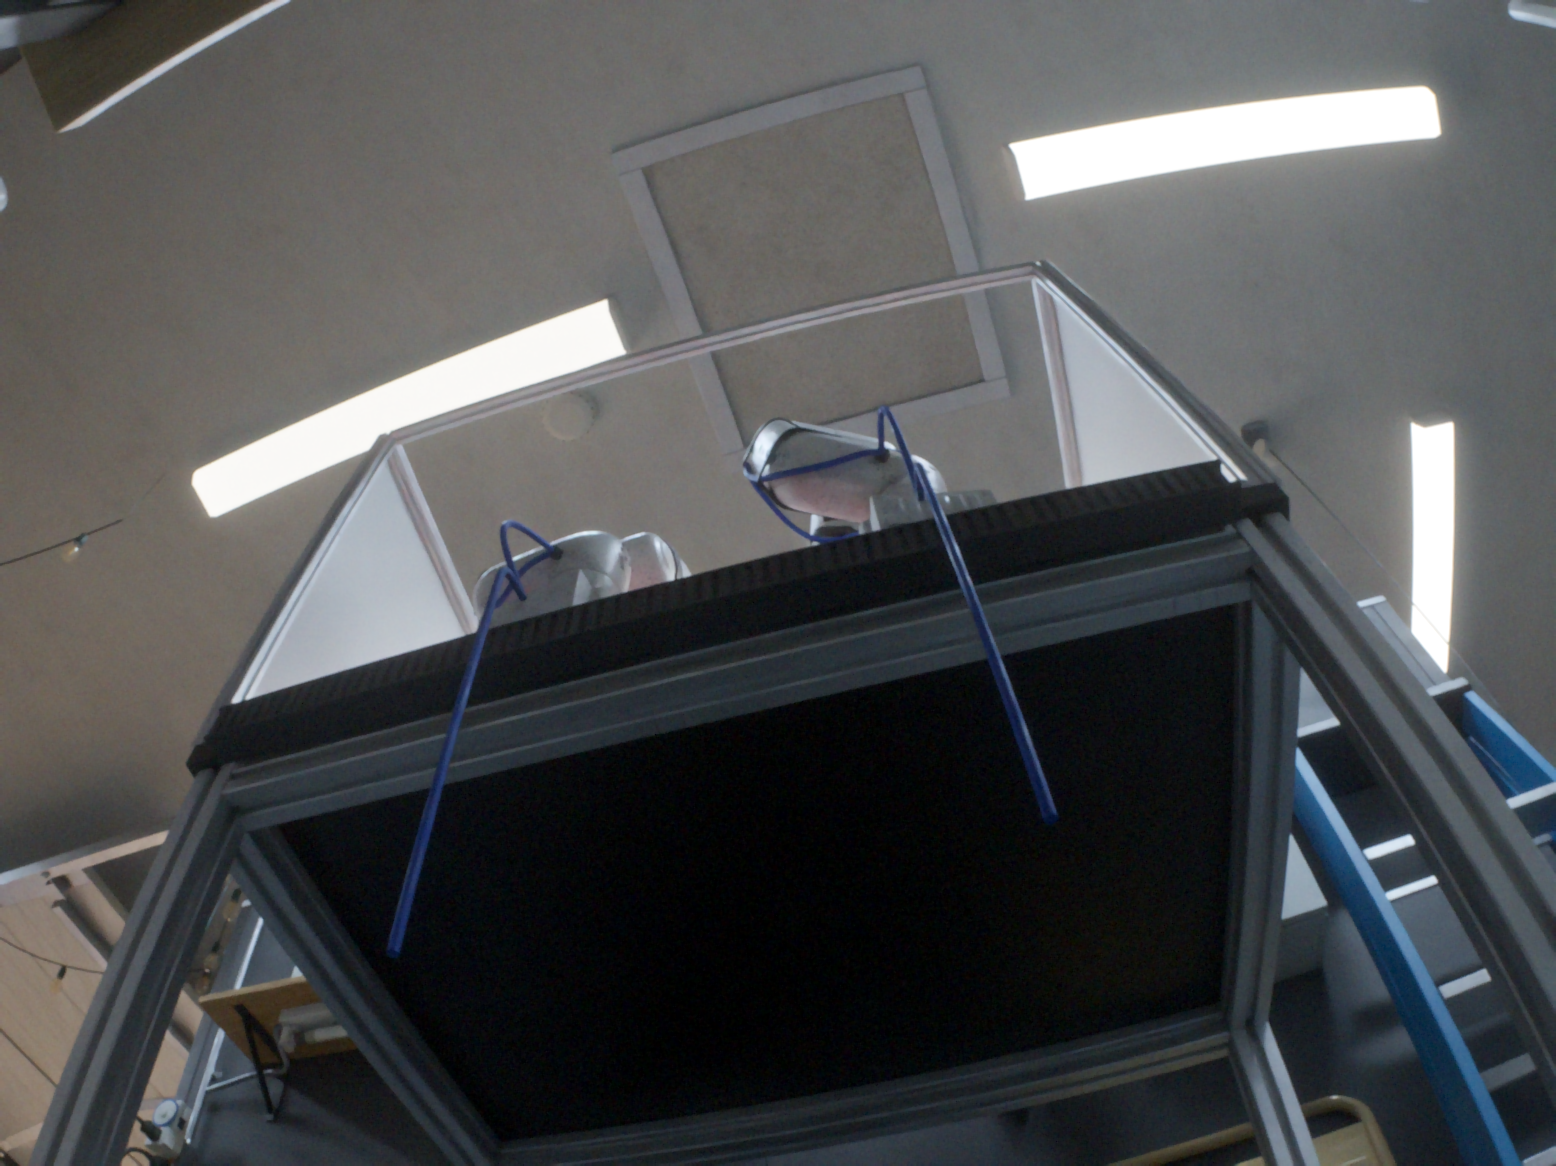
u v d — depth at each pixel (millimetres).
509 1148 1233
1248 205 2337
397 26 2080
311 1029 1944
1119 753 913
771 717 886
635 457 2784
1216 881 1009
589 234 2428
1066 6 2063
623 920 1020
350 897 1002
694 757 909
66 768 3354
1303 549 727
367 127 2229
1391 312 2475
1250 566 754
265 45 2071
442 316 2536
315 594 1221
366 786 866
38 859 3612
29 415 2598
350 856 971
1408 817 559
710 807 941
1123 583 764
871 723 891
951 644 799
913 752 909
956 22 2106
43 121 2097
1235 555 749
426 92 2188
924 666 806
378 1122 1864
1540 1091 1176
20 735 3267
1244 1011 1065
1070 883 1003
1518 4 714
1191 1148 1338
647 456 2783
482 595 1149
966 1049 1149
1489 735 1537
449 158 2293
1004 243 2440
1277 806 895
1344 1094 1320
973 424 2733
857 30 2127
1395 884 1408
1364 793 1700
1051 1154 1433
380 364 2603
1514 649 3131
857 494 1070
